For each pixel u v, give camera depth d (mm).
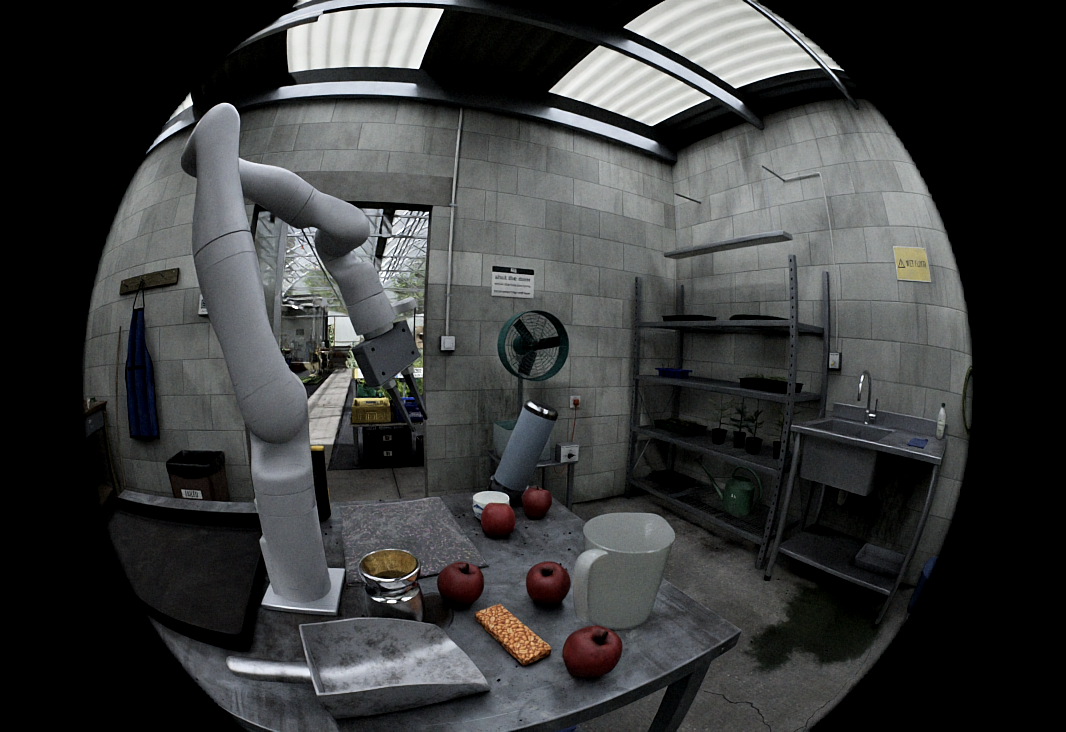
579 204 2793
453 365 2562
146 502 585
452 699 334
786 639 1216
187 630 265
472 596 507
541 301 2755
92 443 1313
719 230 2722
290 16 839
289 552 443
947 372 1071
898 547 1302
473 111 2394
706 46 1580
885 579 1096
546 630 475
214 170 327
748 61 1579
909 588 1027
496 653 424
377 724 272
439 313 2490
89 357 1274
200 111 1419
